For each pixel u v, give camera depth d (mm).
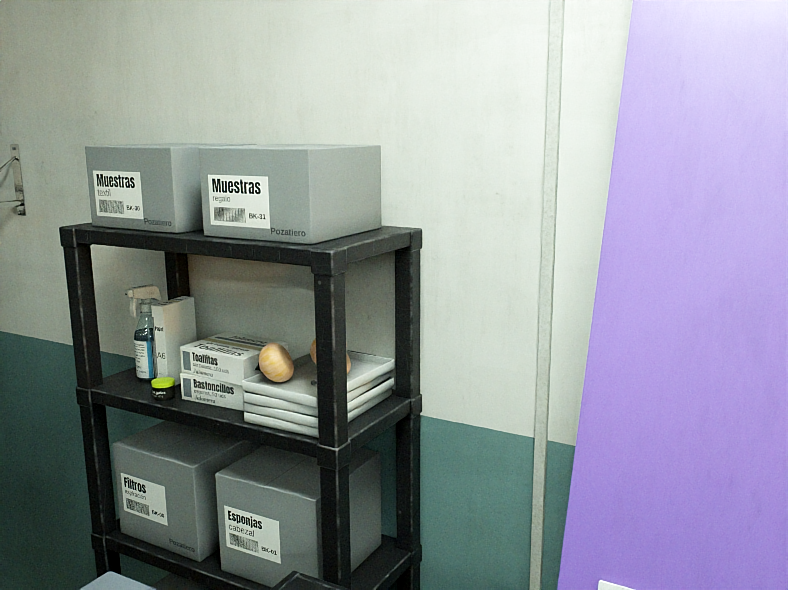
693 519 1196
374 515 1803
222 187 1524
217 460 1794
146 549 1835
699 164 1244
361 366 1740
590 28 1452
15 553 2805
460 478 1791
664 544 1212
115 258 2231
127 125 2103
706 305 1218
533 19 1501
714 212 1226
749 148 1211
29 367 2541
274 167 1454
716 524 1180
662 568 1210
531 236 1590
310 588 1204
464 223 1659
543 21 1493
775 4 1214
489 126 1589
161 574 2409
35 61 2236
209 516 1790
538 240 1584
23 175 2364
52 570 2707
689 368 1221
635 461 1246
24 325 2510
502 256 1631
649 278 1264
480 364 1707
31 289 2455
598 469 1272
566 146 1518
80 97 2173
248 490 1654
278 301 1959
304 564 1618
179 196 1605
